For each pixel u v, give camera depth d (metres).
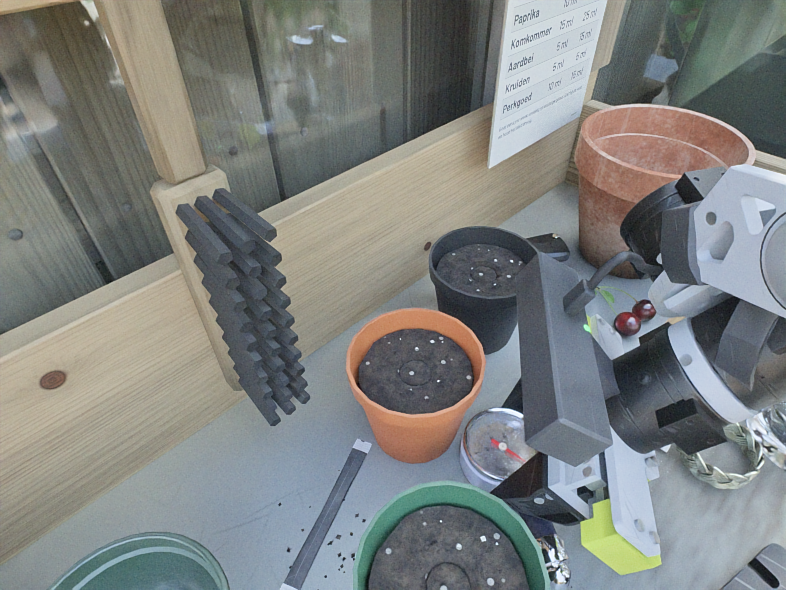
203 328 0.326
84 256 0.334
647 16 0.753
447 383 0.320
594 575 0.297
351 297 0.425
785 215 0.181
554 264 0.299
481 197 0.497
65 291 0.336
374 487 0.339
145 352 0.302
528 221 0.562
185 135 0.231
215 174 0.253
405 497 0.254
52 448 0.289
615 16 0.489
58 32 0.265
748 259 0.199
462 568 0.243
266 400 0.318
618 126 0.489
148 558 0.248
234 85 0.348
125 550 0.242
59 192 0.319
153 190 0.244
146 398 0.321
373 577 0.238
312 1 0.359
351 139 0.452
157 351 0.308
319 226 0.355
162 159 0.231
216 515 0.326
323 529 0.313
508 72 0.381
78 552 0.310
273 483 0.341
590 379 0.238
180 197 0.243
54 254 0.320
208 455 0.357
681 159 0.485
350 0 0.381
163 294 0.291
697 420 0.238
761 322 0.217
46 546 0.313
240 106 0.359
